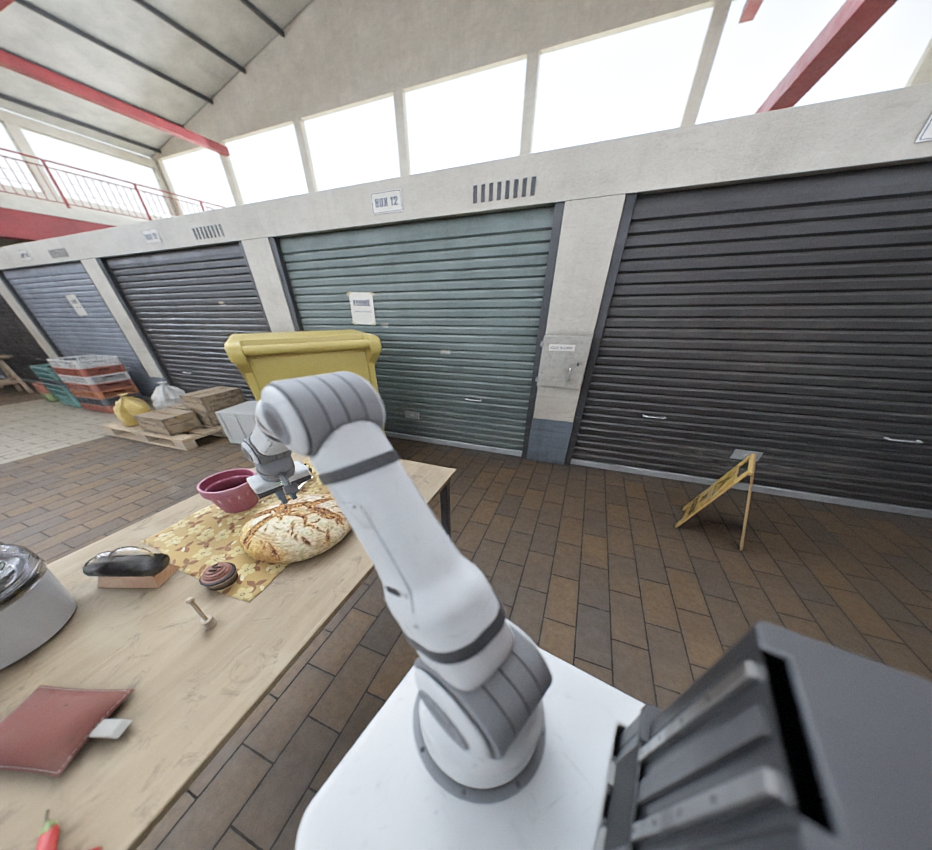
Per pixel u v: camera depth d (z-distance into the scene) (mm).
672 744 257
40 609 542
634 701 416
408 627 292
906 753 144
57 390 4021
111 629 579
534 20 5990
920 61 4882
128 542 796
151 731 438
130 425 3072
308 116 8195
